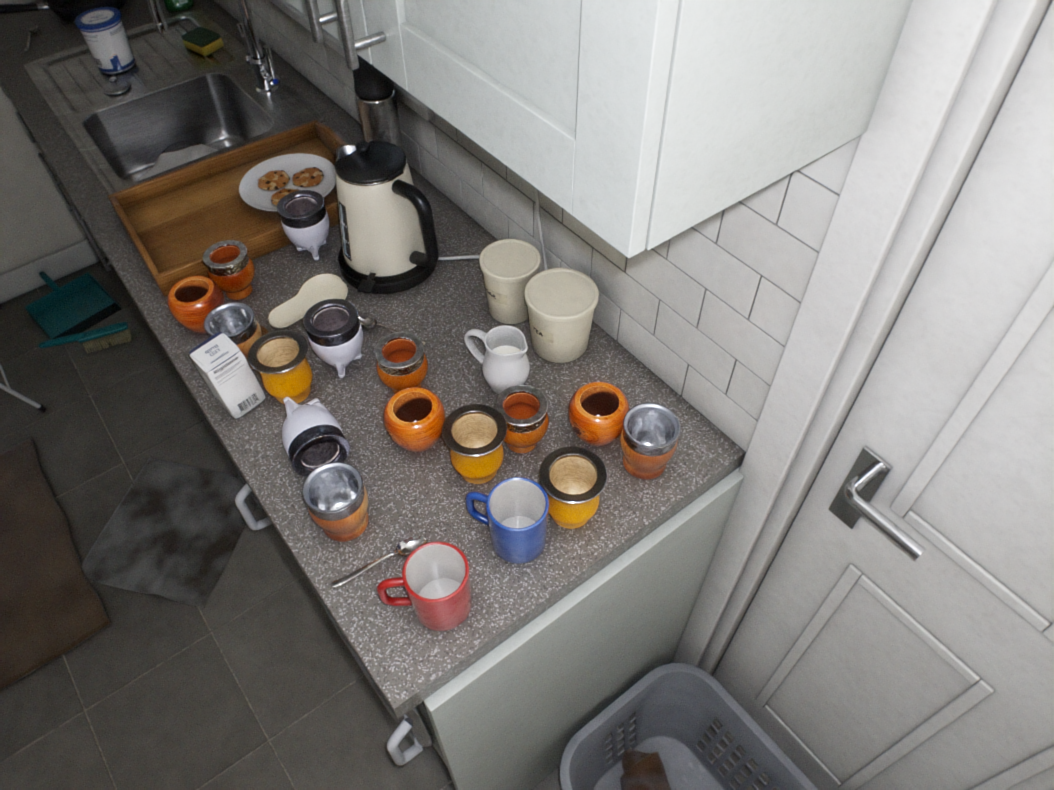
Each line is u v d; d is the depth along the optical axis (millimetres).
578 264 1260
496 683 1030
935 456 887
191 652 1870
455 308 1337
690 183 581
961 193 713
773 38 532
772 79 562
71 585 1970
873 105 688
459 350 1273
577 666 1242
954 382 823
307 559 1029
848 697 1304
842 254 806
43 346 2446
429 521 1066
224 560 2030
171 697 1799
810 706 1427
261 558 2036
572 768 1475
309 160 1591
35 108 1793
